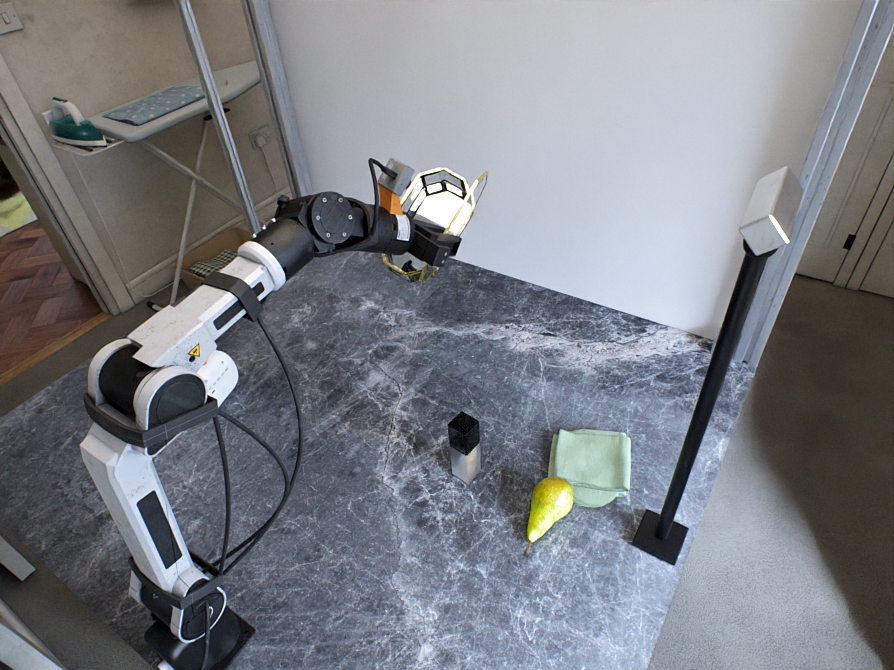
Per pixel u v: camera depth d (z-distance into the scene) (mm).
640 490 877
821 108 796
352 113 1278
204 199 3000
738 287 524
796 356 2294
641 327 1148
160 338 535
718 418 968
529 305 1222
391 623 756
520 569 798
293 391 627
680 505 854
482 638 735
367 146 1311
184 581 625
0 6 2048
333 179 1441
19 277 3108
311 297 1295
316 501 901
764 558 1701
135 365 528
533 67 988
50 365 2557
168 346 526
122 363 532
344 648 737
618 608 751
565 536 830
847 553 1695
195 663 697
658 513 847
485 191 1200
